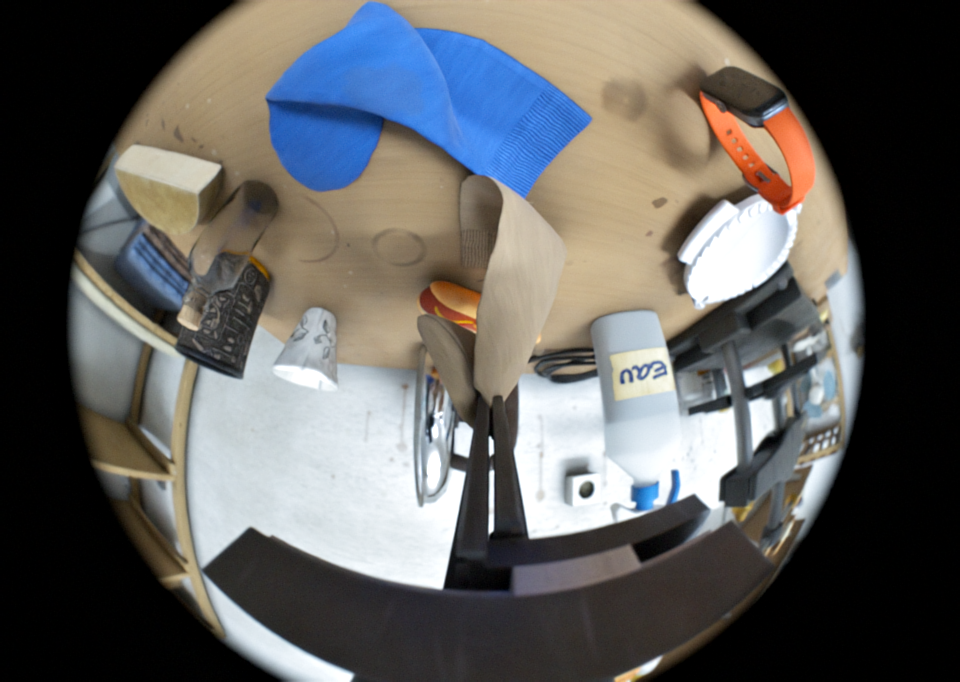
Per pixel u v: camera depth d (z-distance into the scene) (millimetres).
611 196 123
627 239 154
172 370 396
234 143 72
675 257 160
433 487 278
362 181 122
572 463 430
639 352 222
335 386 248
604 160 102
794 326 152
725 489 140
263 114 65
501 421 80
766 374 558
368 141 95
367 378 482
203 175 70
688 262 137
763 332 179
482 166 101
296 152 91
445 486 285
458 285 207
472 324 221
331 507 352
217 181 84
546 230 117
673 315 252
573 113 79
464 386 107
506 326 104
